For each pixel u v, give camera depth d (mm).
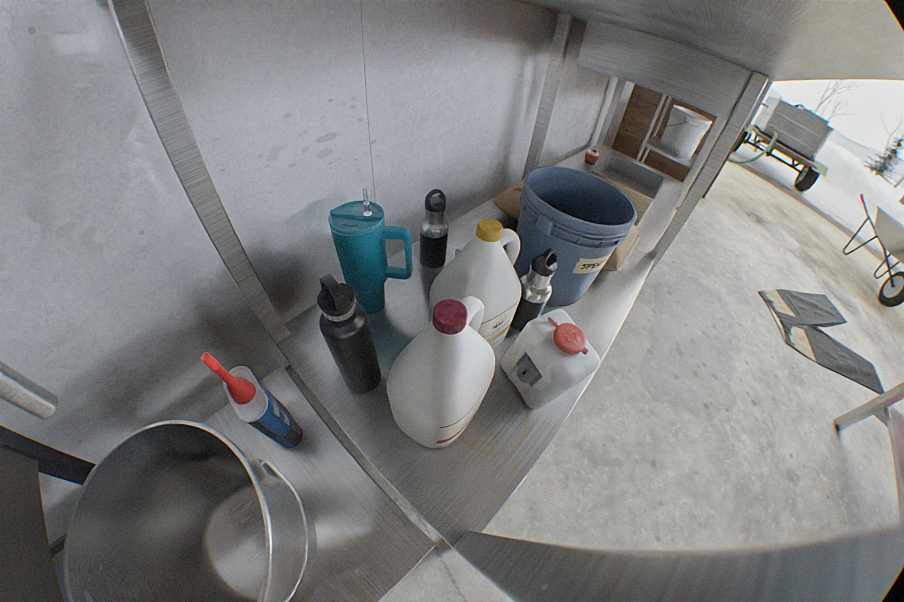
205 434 280
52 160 215
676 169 1863
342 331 400
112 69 219
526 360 477
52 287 276
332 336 400
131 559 214
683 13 241
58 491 366
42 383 300
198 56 289
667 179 1392
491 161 998
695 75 585
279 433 430
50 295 277
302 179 538
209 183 341
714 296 1112
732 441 688
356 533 410
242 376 408
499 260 475
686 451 680
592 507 601
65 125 209
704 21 237
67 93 193
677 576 52
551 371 441
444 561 527
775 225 1750
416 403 384
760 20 143
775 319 1037
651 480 636
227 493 394
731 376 842
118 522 222
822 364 867
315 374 573
